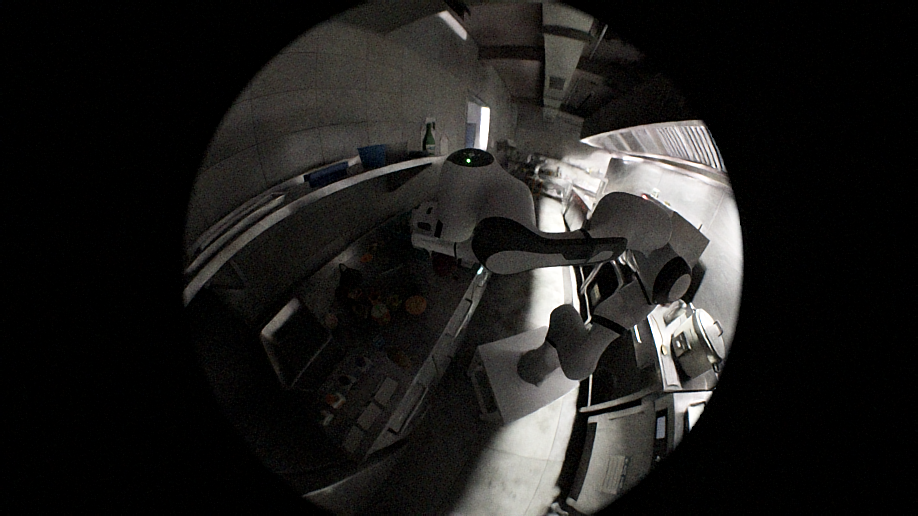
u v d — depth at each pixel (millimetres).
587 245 185
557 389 549
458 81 1065
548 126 3750
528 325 1533
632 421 356
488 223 214
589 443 537
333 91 364
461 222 294
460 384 1105
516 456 654
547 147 4208
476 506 348
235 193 210
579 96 1636
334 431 261
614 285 1777
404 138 935
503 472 563
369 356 488
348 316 597
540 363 493
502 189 240
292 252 542
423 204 348
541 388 562
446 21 433
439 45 609
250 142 182
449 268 465
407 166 614
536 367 518
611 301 323
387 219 1123
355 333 545
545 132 3921
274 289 475
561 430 758
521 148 4603
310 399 312
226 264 211
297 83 200
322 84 296
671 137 501
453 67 892
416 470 560
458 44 723
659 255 188
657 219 157
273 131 248
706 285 384
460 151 215
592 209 2049
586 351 324
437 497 403
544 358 475
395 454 442
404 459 614
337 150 572
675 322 535
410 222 799
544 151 4336
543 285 1960
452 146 1531
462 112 1398
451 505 354
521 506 308
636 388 743
